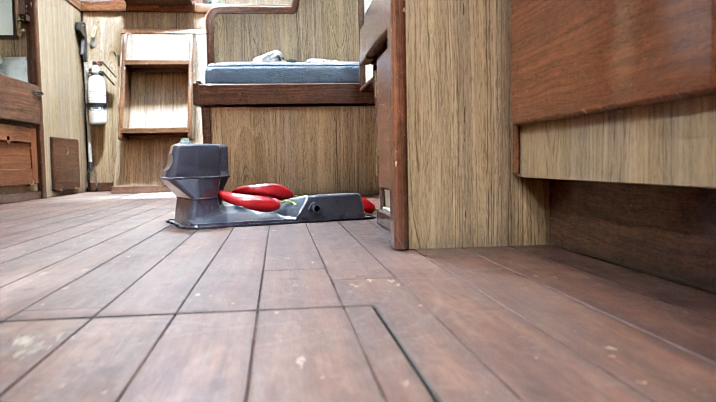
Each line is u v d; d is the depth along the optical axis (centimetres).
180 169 137.0
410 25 94.8
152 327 53.1
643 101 60.6
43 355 45.7
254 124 242.9
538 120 85.3
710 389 36.5
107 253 98.4
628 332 48.6
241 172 247.3
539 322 52.1
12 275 79.9
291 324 53.2
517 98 91.5
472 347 45.5
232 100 237.3
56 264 88.2
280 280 73.0
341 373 40.6
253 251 97.6
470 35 95.8
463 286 67.5
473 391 36.9
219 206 144.8
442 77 95.7
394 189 95.1
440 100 95.9
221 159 147.7
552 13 79.3
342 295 64.1
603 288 65.1
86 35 340.7
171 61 319.9
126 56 319.9
